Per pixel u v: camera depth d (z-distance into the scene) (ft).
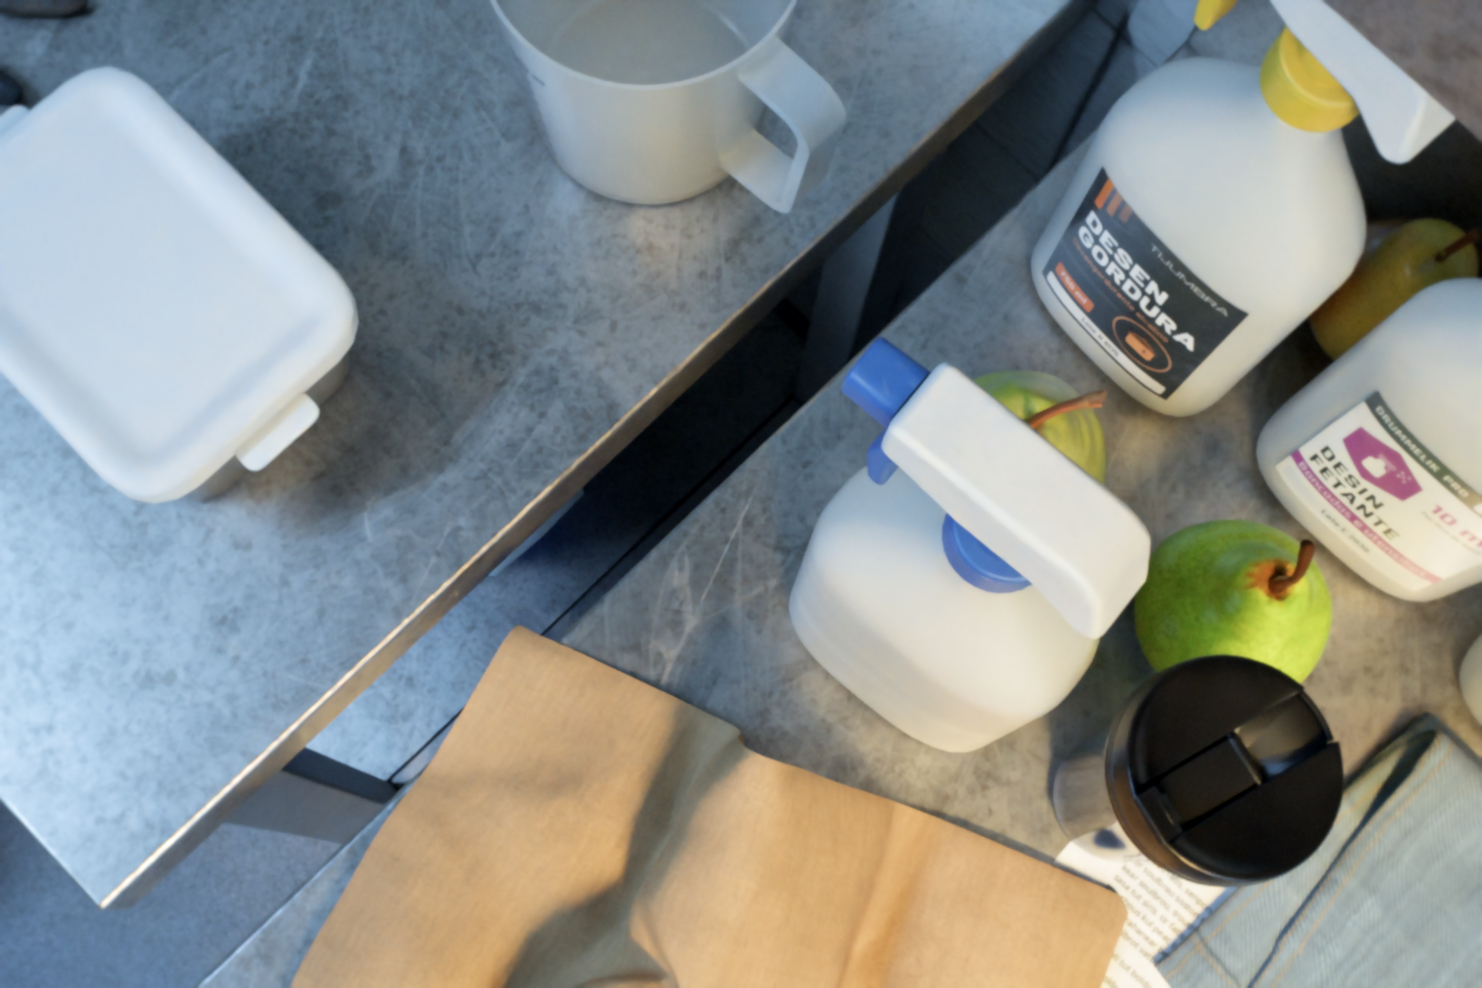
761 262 2.523
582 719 2.293
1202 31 2.492
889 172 2.560
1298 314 1.988
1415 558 2.200
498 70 2.574
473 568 2.435
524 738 2.292
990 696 1.833
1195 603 2.160
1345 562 2.361
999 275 2.461
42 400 2.194
